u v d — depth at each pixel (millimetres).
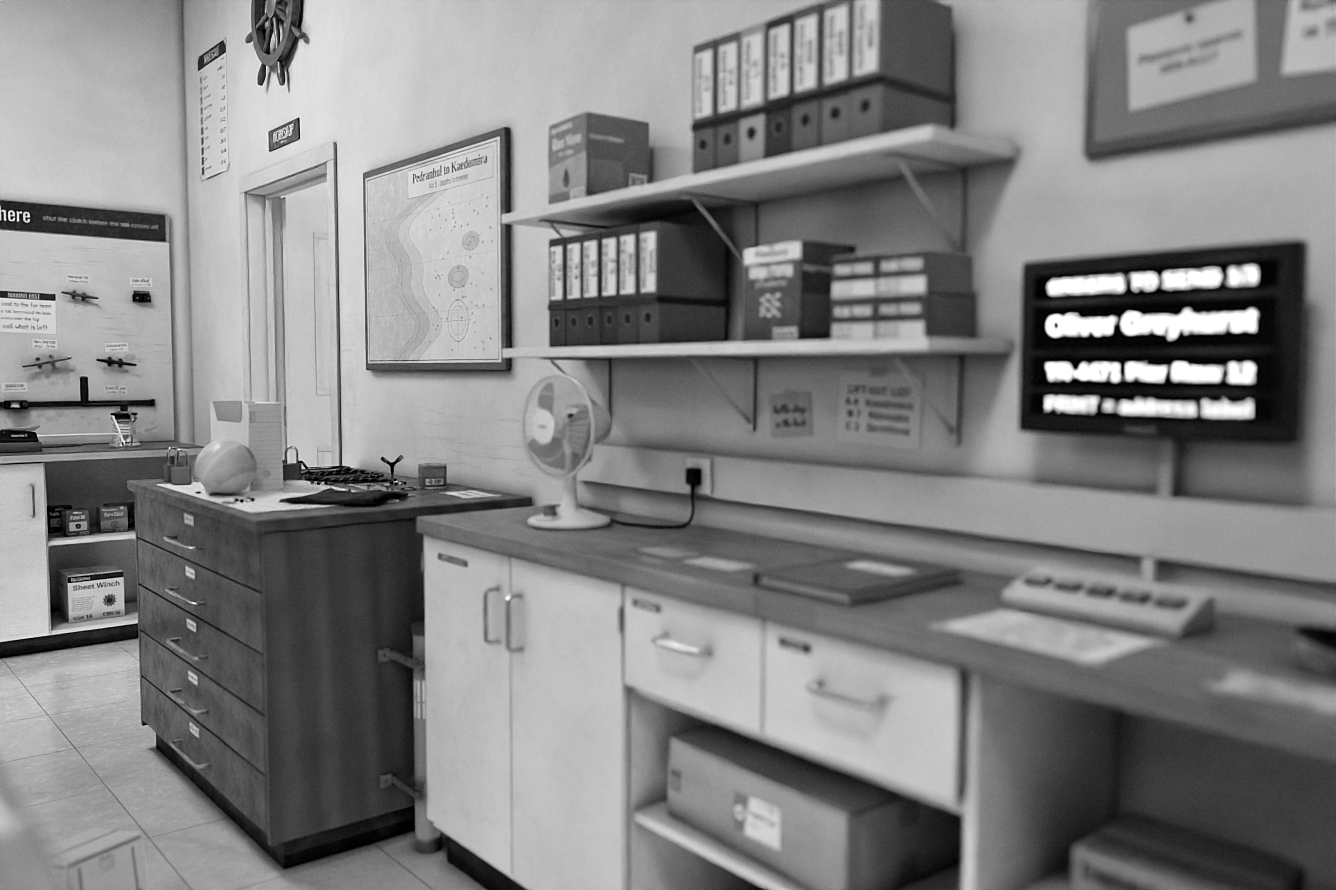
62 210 5097
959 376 1982
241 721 2792
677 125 2566
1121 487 1760
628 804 2104
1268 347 1474
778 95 1993
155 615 3384
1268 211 1572
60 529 5055
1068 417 1705
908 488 2052
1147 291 1599
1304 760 1542
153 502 3349
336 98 4049
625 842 2099
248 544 2696
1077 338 1687
